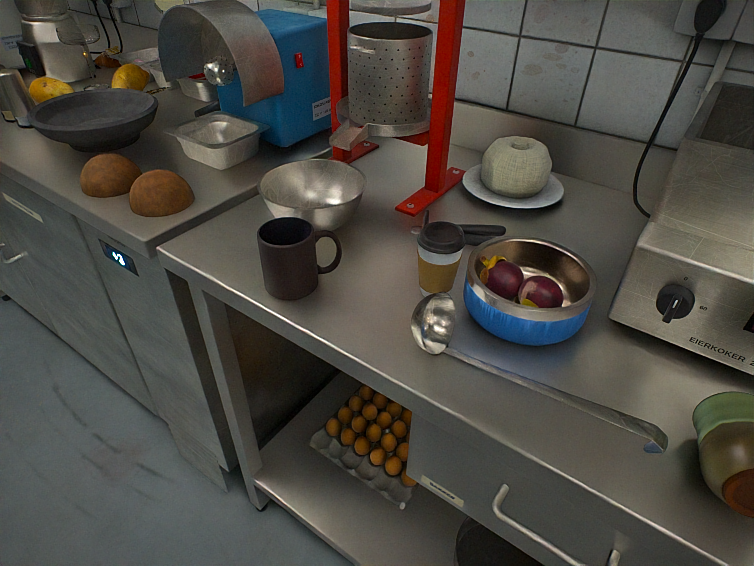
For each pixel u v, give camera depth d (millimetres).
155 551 1286
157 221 877
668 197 614
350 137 882
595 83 943
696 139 569
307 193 931
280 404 1389
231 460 1291
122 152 1105
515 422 554
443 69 826
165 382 1231
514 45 995
